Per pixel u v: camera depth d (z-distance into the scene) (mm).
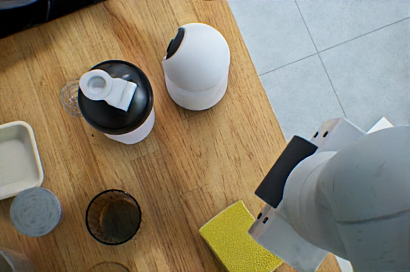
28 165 927
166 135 939
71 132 939
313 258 561
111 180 929
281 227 560
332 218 436
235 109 946
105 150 935
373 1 1926
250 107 946
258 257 892
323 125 612
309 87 1886
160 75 953
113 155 934
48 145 936
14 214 819
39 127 940
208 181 929
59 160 933
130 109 795
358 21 1917
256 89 950
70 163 932
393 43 1907
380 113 1875
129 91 785
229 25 965
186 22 965
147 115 815
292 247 560
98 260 912
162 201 925
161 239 916
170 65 812
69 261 911
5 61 955
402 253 347
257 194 580
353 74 1892
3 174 924
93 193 926
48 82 950
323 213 437
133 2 970
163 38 961
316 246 517
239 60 957
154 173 931
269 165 933
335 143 563
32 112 943
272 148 937
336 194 367
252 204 925
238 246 894
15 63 954
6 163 927
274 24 1914
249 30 1911
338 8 1922
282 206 560
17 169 926
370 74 1892
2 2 947
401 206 345
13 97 947
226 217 900
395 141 353
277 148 937
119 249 914
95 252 913
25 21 959
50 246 914
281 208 560
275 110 1875
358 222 360
